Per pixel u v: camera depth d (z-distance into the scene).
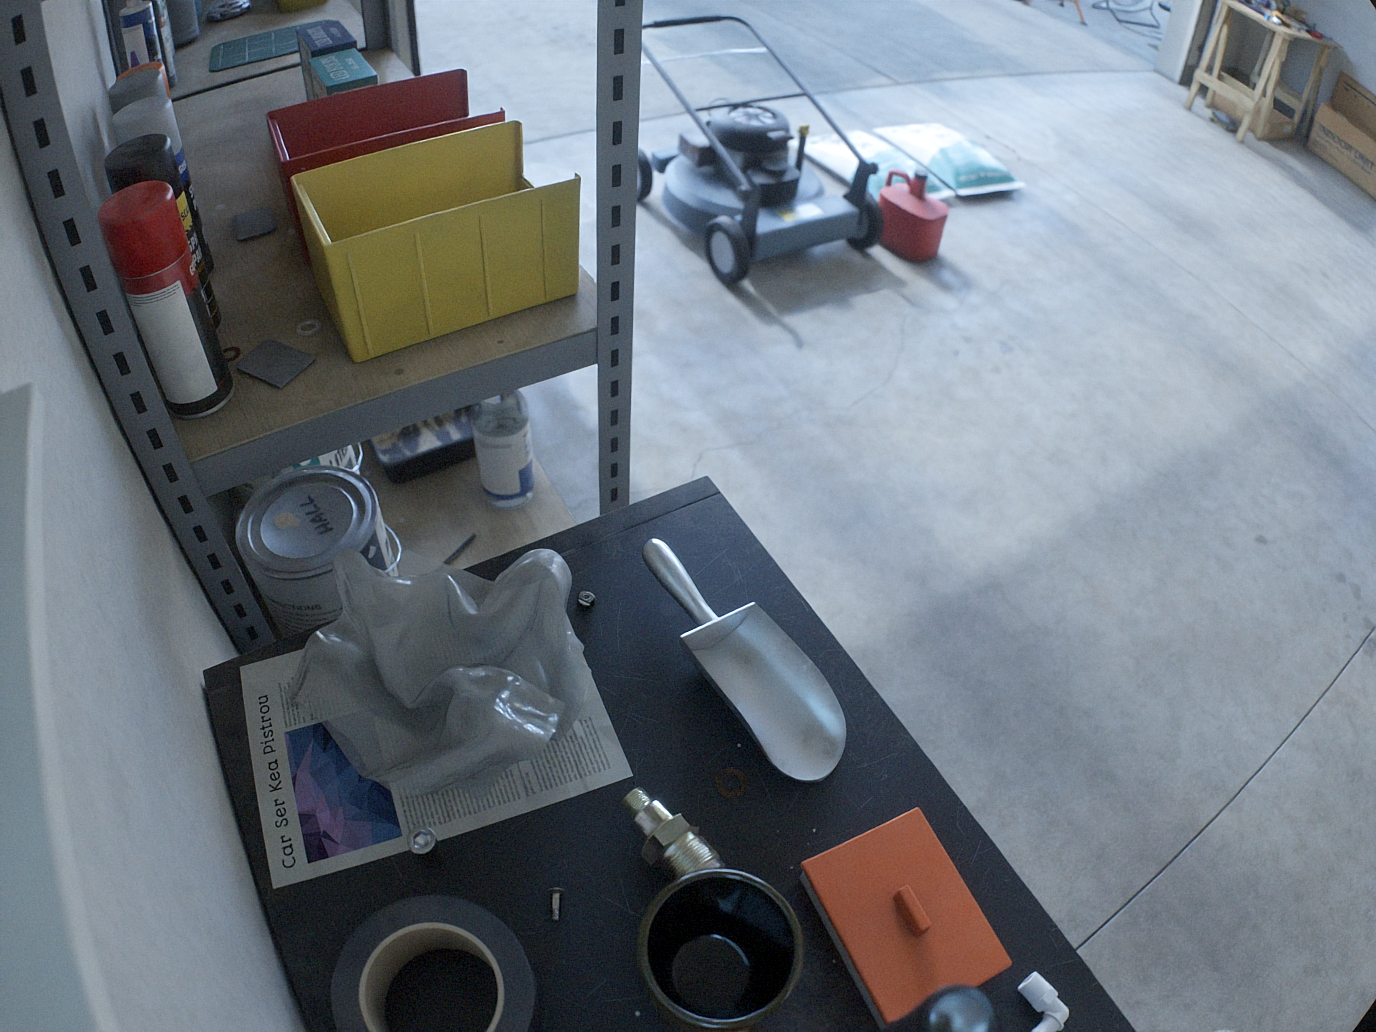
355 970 0.427
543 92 3.522
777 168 2.515
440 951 0.482
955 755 1.573
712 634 0.629
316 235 0.667
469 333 0.780
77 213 0.472
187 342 0.638
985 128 3.604
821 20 4.516
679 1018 0.400
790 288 2.575
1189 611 1.830
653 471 2.026
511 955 0.442
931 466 2.094
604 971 0.483
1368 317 2.919
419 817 0.540
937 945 0.476
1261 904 1.346
